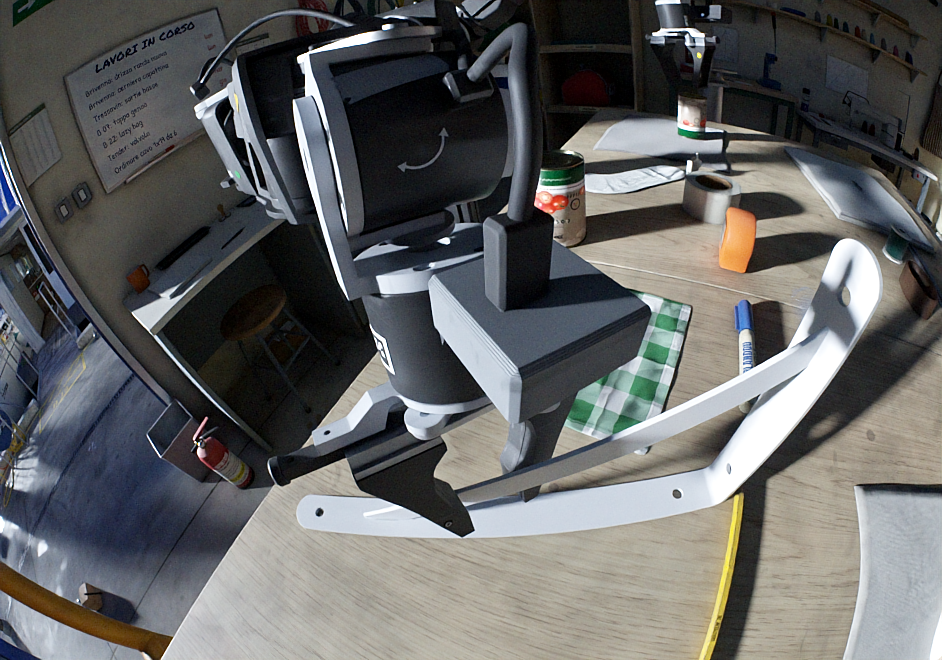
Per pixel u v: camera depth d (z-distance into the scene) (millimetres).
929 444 160
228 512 1164
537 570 210
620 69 2417
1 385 2319
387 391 144
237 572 220
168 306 883
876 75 1131
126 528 1080
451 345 85
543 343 65
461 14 484
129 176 933
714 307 346
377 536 241
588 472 254
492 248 64
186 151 1149
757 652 127
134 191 988
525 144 51
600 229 481
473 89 81
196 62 983
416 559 226
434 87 85
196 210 1294
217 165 1316
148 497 1216
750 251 346
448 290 78
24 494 1149
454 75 78
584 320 69
